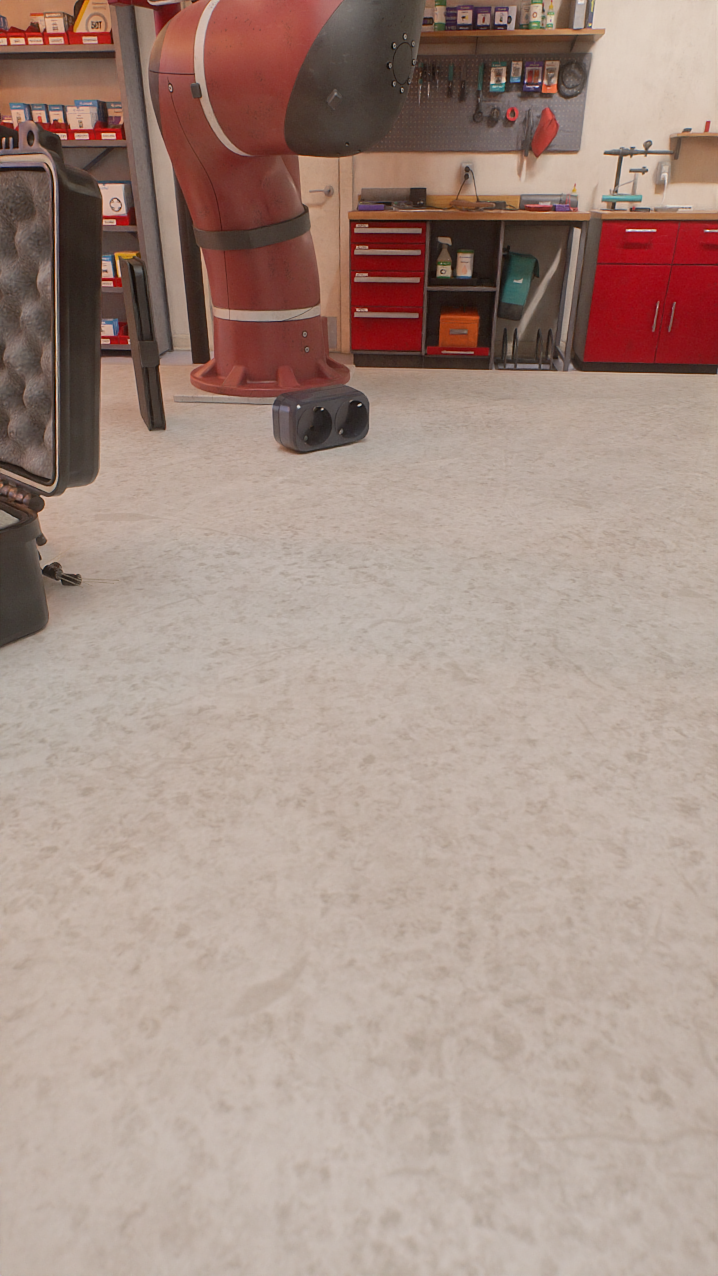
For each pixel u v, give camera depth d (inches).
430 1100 8.97
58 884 11.73
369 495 26.34
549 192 191.97
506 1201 8.08
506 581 20.66
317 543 22.83
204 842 12.48
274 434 30.64
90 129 183.26
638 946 10.78
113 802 13.28
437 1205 8.05
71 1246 7.74
